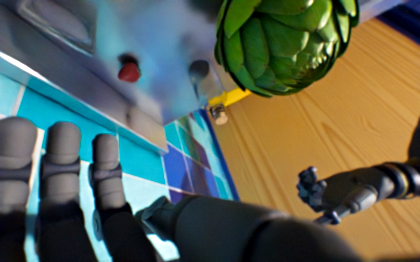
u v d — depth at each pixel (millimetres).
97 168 95
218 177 683
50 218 78
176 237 58
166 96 298
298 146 725
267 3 116
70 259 64
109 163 98
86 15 180
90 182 99
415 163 314
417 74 664
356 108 698
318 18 112
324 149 685
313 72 137
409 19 736
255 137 810
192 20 212
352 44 807
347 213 274
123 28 199
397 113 640
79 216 84
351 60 780
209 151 739
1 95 143
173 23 209
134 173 249
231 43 140
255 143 799
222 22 165
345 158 647
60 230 73
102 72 234
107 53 216
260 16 127
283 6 111
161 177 309
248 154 792
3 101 143
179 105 324
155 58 238
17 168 71
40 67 164
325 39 119
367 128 658
